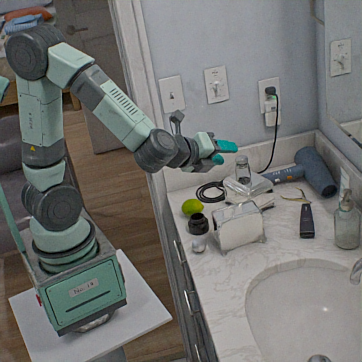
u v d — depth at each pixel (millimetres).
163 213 1910
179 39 1629
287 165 1889
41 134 1197
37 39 1092
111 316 1495
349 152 1658
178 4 1579
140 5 1545
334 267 1449
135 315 1490
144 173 3756
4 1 5836
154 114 1716
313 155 1752
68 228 1322
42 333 1485
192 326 2194
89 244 1362
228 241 1531
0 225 2635
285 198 1715
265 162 1873
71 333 1469
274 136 1854
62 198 1278
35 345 1451
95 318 1423
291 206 1680
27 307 1584
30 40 1088
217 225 1492
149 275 2837
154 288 2746
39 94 1152
